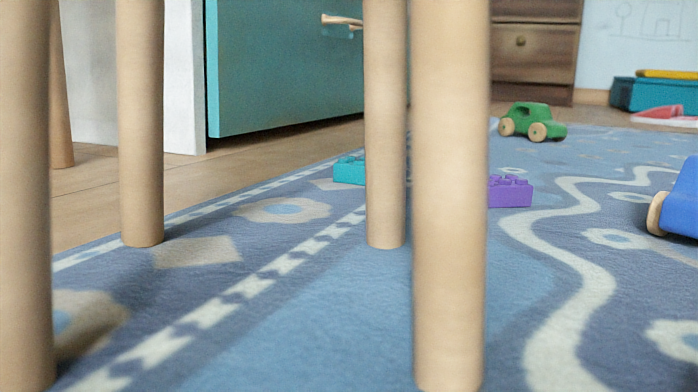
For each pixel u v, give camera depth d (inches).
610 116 63.72
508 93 80.94
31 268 6.45
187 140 26.27
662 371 7.96
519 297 10.53
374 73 11.72
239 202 17.24
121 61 11.15
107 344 8.13
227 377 7.46
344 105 41.25
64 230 14.41
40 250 6.51
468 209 6.60
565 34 74.26
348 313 9.58
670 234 15.05
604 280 11.55
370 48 11.63
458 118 6.34
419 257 6.95
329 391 7.25
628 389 7.48
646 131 44.62
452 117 6.35
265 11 29.22
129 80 11.23
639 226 15.75
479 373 7.22
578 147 32.37
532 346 8.64
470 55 6.24
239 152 27.88
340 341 8.59
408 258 12.43
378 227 12.85
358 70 43.00
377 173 12.43
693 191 13.54
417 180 6.77
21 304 6.40
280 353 8.15
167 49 25.57
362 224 14.89
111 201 17.53
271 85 30.86
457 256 6.67
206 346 8.24
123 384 7.15
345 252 12.65
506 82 79.60
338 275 11.27
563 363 8.15
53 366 7.08
